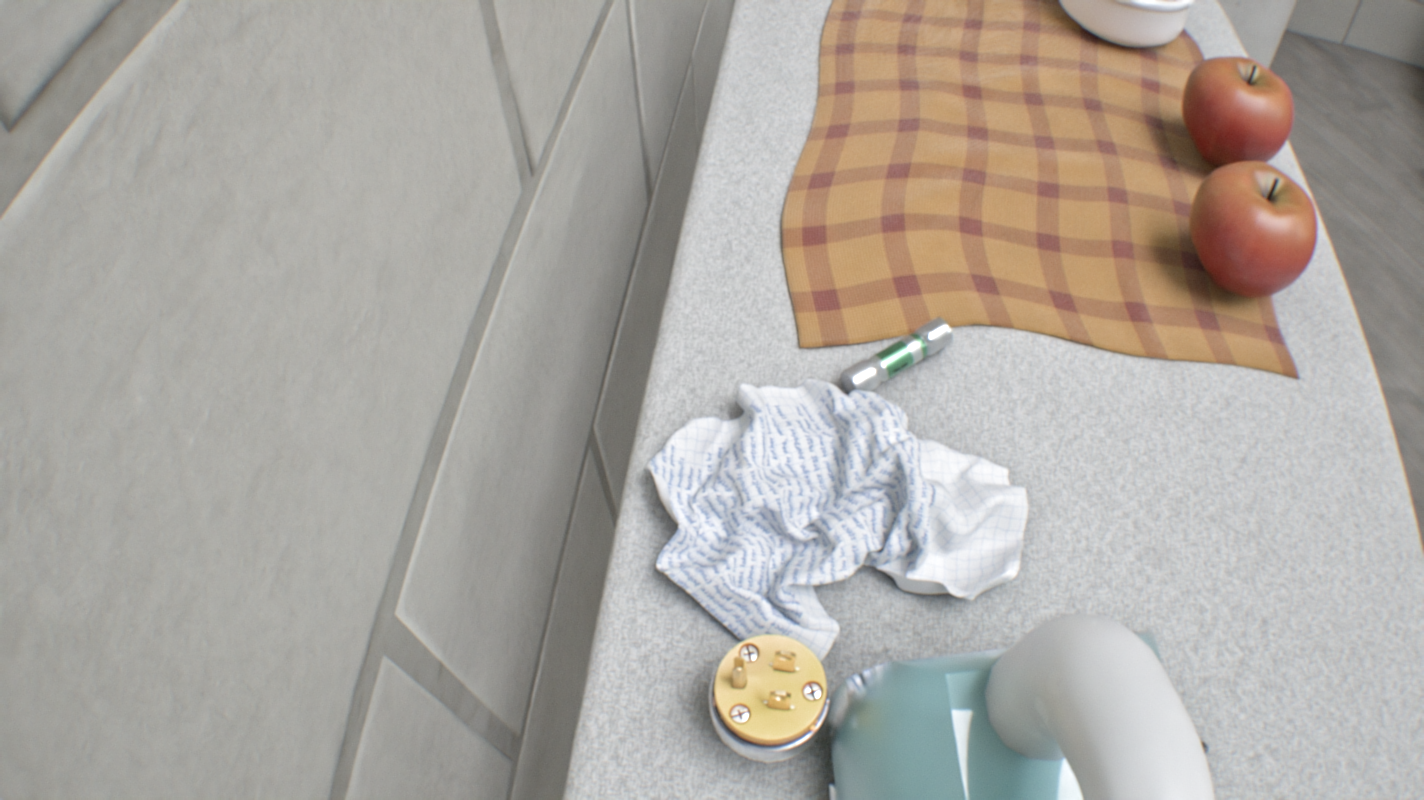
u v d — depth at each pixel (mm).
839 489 350
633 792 290
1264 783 277
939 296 417
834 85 512
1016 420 377
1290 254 362
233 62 188
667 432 377
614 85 578
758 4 569
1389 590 318
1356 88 1997
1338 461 358
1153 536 342
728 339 405
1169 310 410
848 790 261
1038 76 519
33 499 136
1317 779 274
